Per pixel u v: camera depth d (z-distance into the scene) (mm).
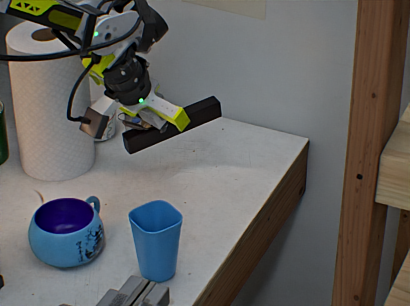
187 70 1701
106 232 1450
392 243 1697
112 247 1421
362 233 1136
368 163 1083
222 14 1610
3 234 1445
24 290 1342
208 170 1582
